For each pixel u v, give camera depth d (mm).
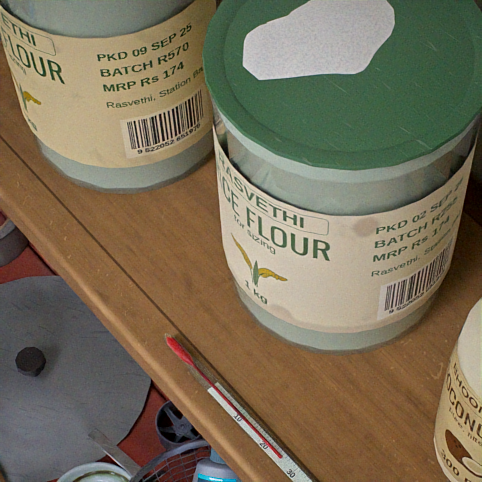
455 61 526
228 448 616
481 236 679
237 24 542
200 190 702
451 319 651
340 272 568
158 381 650
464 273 666
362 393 629
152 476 1221
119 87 620
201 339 649
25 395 1266
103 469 1213
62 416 1253
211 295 664
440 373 634
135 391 1273
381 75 523
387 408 624
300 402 627
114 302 663
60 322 1314
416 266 582
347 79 523
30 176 711
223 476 1140
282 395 630
